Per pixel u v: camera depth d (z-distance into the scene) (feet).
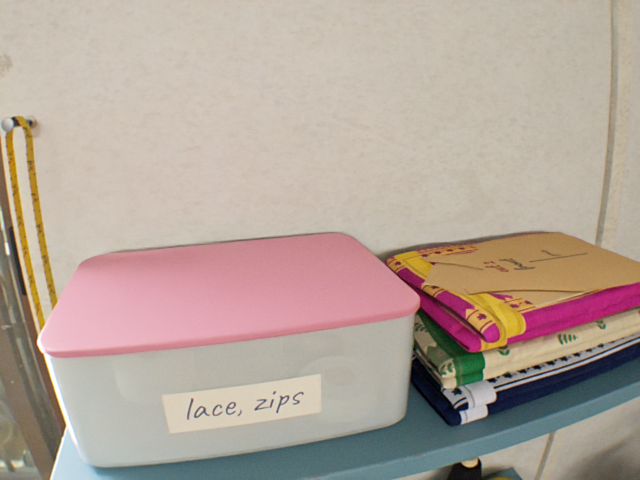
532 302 0.927
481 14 1.300
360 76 1.278
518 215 1.530
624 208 1.653
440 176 1.420
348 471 0.830
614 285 0.951
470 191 1.459
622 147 1.520
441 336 1.031
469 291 1.003
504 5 1.307
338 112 1.293
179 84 1.175
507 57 1.359
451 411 0.934
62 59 1.081
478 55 1.336
